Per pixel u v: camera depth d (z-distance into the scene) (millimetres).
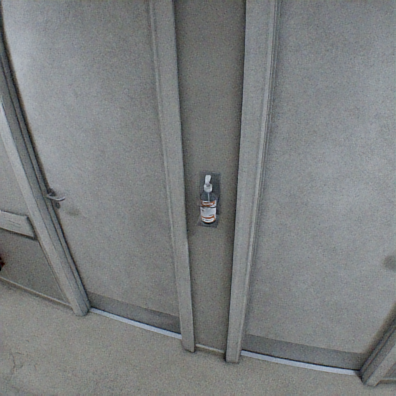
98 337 1792
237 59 766
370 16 658
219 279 1277
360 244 1042
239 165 915
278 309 1386
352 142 856
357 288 1161
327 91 803
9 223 1590
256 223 1102
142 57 924
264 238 1173
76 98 1089
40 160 1347
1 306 1984
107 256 1592
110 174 1249
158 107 911
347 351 1414
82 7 884
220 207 1057
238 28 722
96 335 1805
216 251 1187
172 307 1664
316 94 819
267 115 817
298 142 916
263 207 1093
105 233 1485
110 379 1553
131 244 1465
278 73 823
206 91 841
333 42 728
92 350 1711
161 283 1567
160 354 1688
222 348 1597
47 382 1514
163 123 927
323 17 704
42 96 1134
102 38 926
